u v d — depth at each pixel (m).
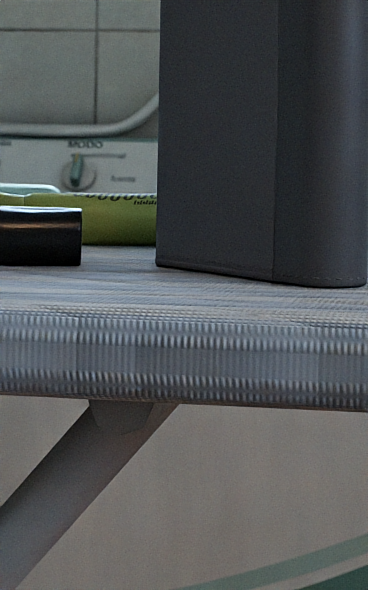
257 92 0.473
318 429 1.877
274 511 1.895
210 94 0.491
